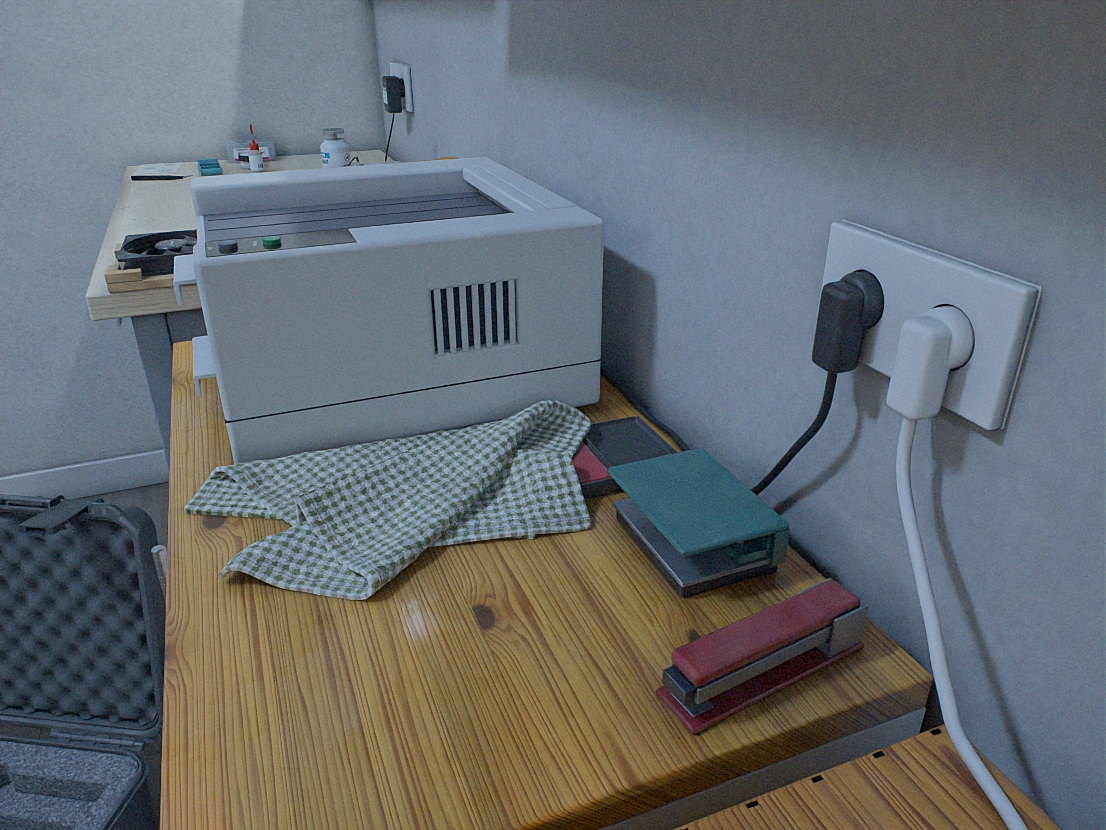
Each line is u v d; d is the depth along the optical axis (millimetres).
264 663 532
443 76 1390
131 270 1010
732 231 675
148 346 1082
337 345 719
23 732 1379
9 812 1146
